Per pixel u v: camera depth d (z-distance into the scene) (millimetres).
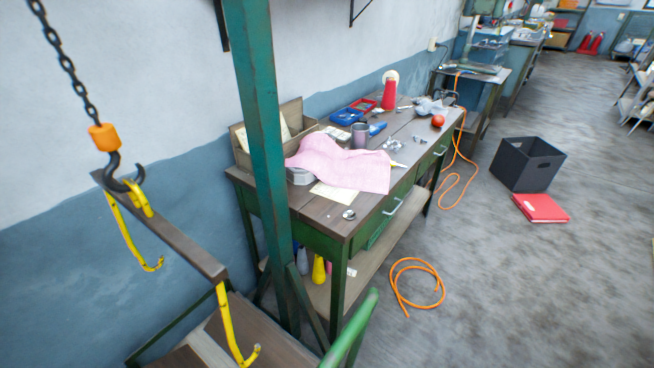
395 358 1279
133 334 1004
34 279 700
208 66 855
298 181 966
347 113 1475
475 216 2053
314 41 1187
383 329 1382
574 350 1329
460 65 2549
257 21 500
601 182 2447
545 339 1366
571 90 4471
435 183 1881
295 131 1127
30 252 673
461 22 2751
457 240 1862
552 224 2009
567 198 2254
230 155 1053
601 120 3539
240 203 1136
